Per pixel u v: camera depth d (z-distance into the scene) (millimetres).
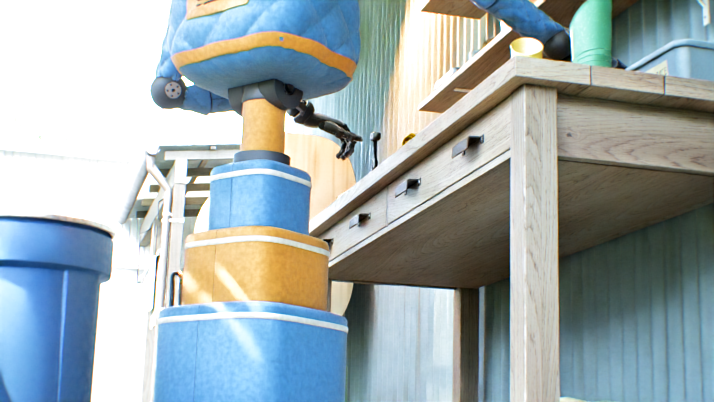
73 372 4206
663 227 2502
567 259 2959
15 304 4146
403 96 4468
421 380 3936
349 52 2602
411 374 4058
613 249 2719
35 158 11820
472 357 3383
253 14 2484
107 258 4403
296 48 2488
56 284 4211
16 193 11698
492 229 2574
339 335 2502
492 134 2057
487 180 2138
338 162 4573
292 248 2462
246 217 2484
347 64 2603
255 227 2428
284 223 2510
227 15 2524
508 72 1927
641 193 2205
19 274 4170
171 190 9155
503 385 3262
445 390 3735
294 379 2361
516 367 1862
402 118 4450
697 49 2057
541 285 1867
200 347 2380
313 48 2510
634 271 2633
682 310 2397
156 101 2850
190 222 12135
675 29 2522
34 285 4175
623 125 2006
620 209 2343
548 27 2450
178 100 2850
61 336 4190
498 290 3376
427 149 2355
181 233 9093
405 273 3192
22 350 4117
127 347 11630
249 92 2608
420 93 4227
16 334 4124
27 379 4103
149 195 10950
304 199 2577
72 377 4201
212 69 2579
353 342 4818
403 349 4192
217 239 2463
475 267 3066
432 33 4152
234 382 2316
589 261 2835
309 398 2392
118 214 11621
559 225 2512
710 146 2046
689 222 2417
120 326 11653
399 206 2554
